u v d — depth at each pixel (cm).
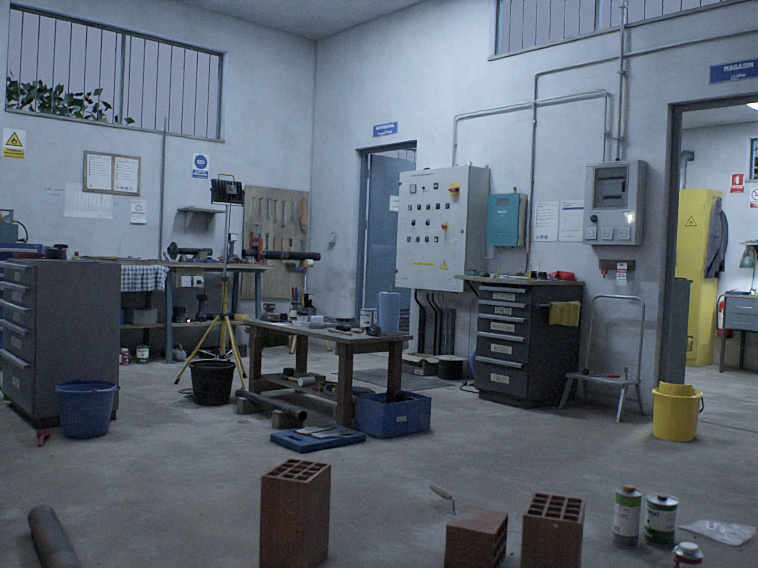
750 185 669.8
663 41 436.2
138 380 492.1
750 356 669.3
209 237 662.5
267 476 200.7
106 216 595.0
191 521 238.4
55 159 564.5
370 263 690.2
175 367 554.5
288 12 647.5
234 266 604.3
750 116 645.8
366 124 666.3
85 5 571.9
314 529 204.2
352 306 688.9
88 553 208.1
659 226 439.1
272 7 635.4
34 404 346.0
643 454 348.3
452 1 579.3
